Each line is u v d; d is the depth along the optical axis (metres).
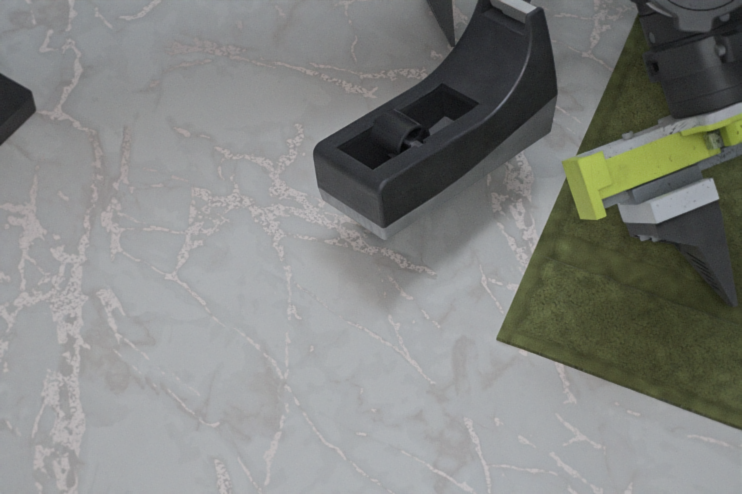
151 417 0.912
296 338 0.942
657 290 0.958
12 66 1.059
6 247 0.977
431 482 0.890
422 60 1.064
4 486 0.887
